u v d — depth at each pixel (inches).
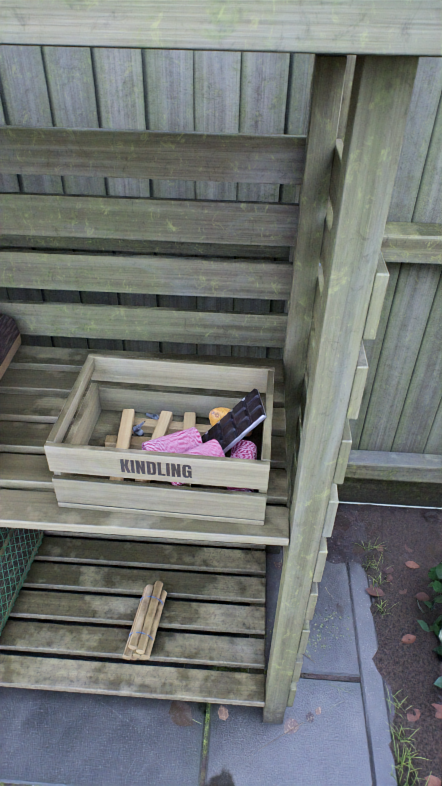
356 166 22.52
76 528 38.39
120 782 51.80
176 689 54.03
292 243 47.47
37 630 58.37
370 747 54.42
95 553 65.69
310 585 40.70
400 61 20.18
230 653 56.80
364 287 25.78
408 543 72.42
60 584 62.51
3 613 58.18
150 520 38.57
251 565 64.74
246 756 53.57
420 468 70.14
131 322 53.43
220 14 17.04
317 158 41.22
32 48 46.13
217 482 36.12
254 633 59.05
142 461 35.60
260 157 43.34
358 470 71.10
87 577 63.24
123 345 64.07
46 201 46.65
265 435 36.75
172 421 44.52
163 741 54.48
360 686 58.75
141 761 53.14
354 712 56.76
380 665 60.37
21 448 44.11
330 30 17.05
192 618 59.64
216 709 56.77
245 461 34.91
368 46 17.17
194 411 45.63
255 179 44.39
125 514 38.94
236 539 37.95
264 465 34.75
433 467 70.04
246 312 52.29
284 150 42.90
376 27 16.94
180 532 37.91
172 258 49.21
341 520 75.17
